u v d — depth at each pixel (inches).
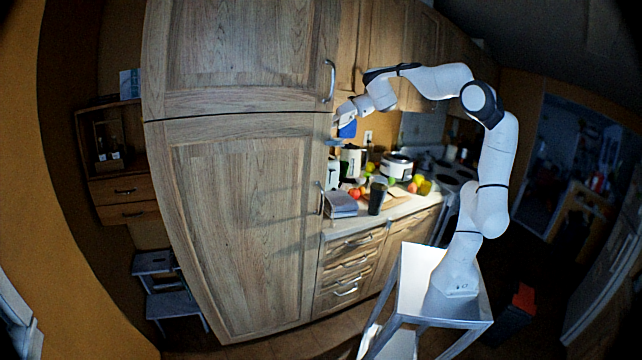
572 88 52.23
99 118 27.29
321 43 23.66
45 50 8.27
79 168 21.58
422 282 26.35
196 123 20.90
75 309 11.87
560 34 26.31
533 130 83.33
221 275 29.79
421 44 43.92
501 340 32.36
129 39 26.66
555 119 125.42
